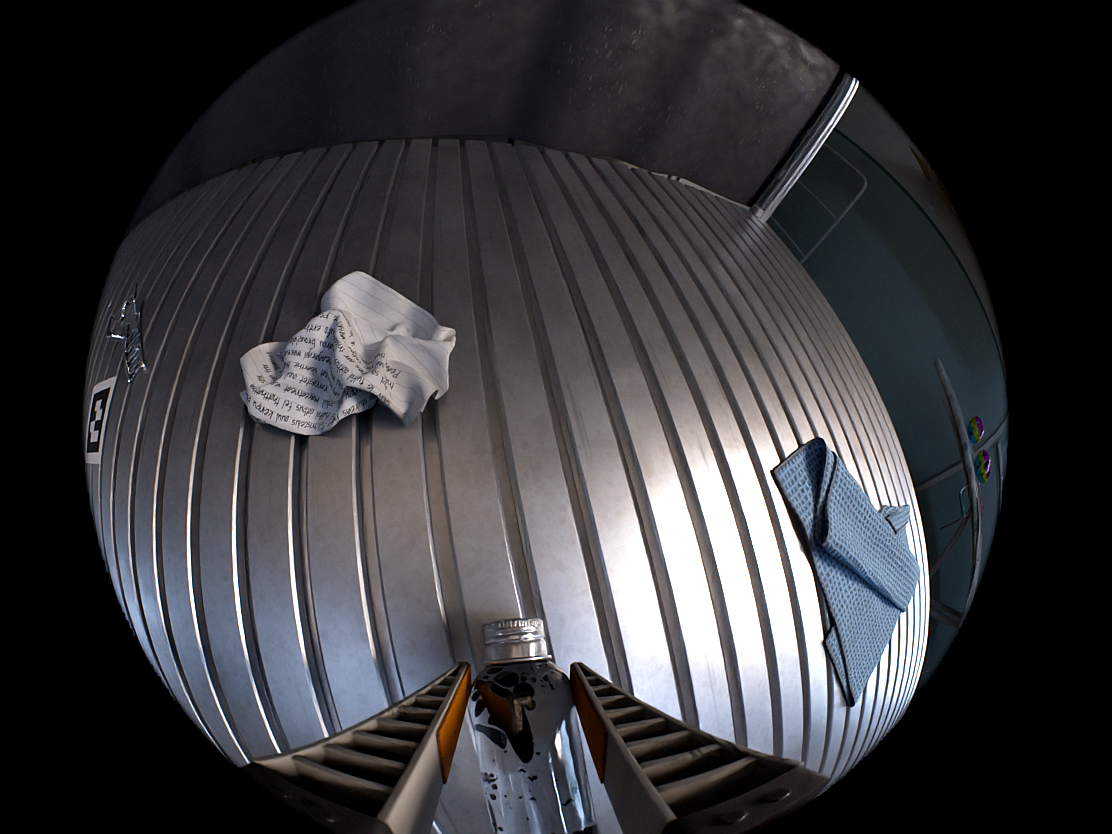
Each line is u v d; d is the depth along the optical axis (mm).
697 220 385
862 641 170
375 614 136
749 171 435
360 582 131
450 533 153
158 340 137
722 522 192
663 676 142
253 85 139
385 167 278
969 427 442
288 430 143
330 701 108
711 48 225
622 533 174
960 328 527
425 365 176
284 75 162
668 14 183
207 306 166
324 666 108
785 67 218
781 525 203
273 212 216
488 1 165
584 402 203
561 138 372
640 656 146
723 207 457
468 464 170
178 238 176
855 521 212
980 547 288
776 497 212
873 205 769
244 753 58
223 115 147
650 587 164
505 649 113
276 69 141
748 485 210
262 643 101
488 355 215
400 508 151
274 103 197
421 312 194
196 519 118
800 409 266
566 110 333
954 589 473
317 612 118
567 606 150
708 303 299
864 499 218
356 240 219
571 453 193
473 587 144
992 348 336
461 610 148
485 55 249
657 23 202
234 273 179
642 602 159
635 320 248
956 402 469
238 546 120
